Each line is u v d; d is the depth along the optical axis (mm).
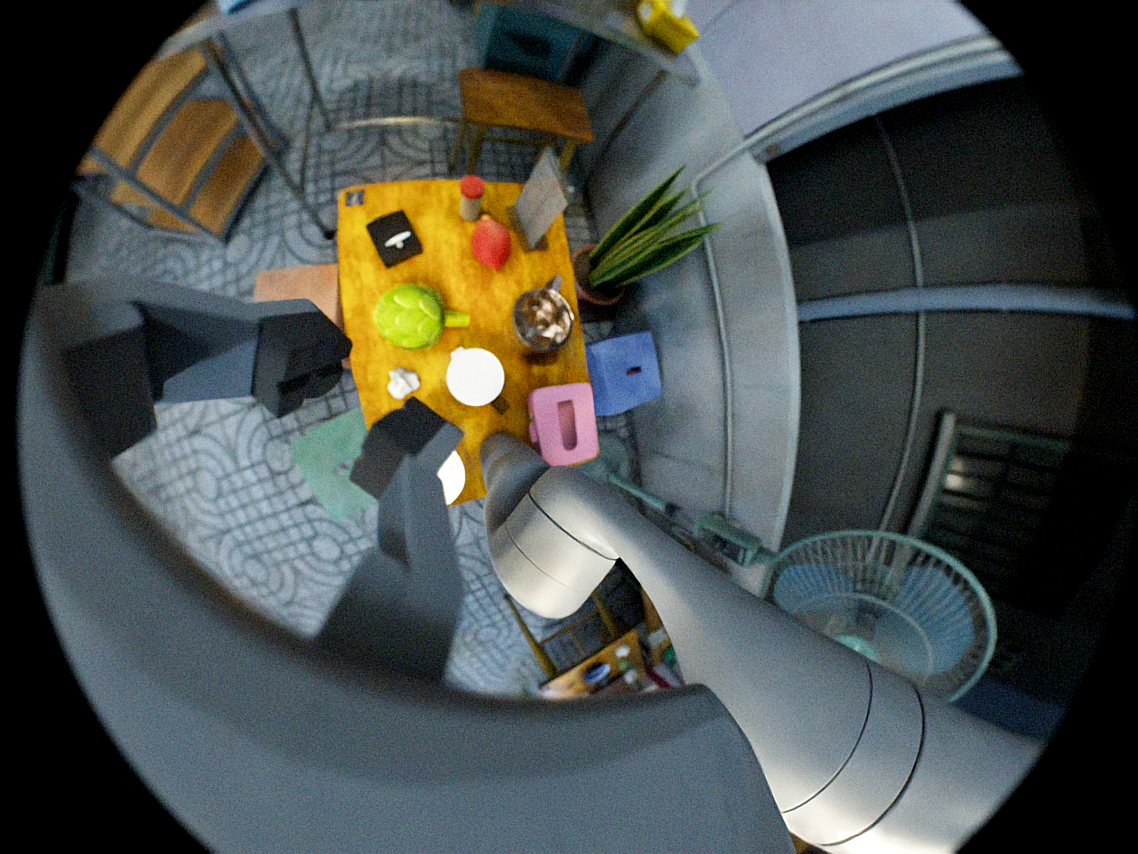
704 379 756
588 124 447
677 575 101
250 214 299
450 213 315
